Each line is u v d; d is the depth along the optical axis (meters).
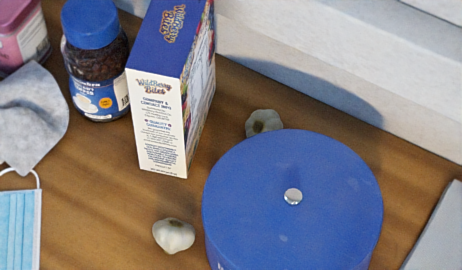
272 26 1.104
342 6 1.032
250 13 1.106
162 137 1.123
